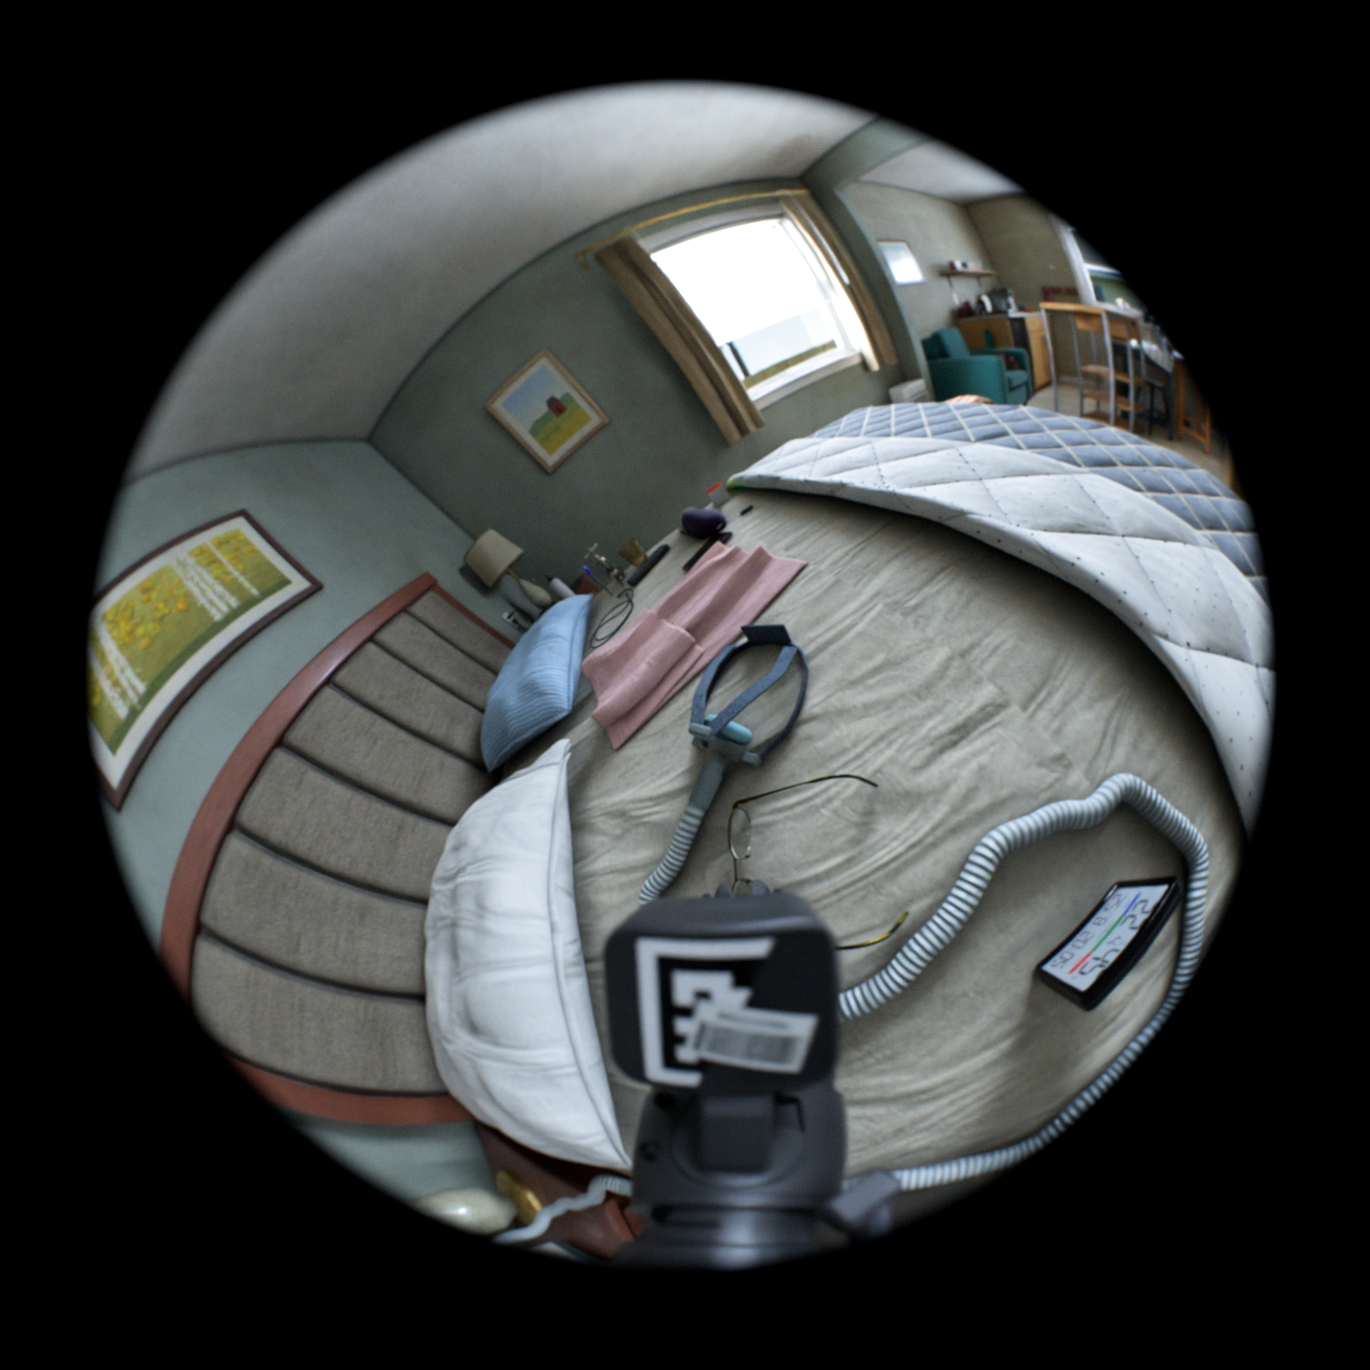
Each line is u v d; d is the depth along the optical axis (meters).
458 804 0.545
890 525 0.347
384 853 0.325
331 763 0.312
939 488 0.282
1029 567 0.170
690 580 0.575
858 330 0.849
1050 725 0.115
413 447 0.924
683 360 0.963
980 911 0.093
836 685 0.278
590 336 0.853
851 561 0.361
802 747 0.265
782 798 0.247
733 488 0.901
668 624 0.559
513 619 1.379
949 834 0.140
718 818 0.273
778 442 1.487
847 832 0.192
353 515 0.628
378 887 0.276
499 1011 0.124
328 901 0.170
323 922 0.140
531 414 1.070
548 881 0.267
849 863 0.177
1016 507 0.179
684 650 0.456
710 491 0.821
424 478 1.071
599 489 1.484
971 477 0.249
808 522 0.486
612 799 0.381
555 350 0.861
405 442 0.881
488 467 1.190
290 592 0.342
